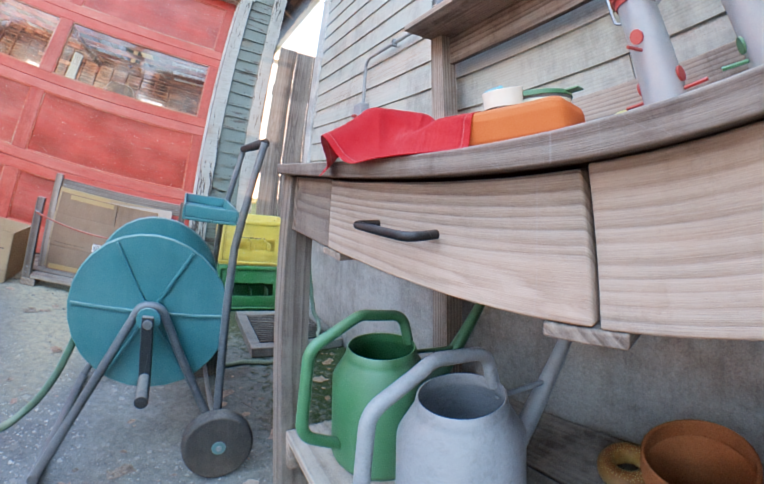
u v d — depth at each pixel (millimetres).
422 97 1247
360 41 1900
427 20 1017
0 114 1097
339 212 428
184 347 456
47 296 663
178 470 258
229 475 285
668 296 113
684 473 140
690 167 136
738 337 76
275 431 333
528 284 182
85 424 268
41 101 1307
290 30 3766
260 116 2149
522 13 880
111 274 449
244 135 2040
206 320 523
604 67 701
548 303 163
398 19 1601
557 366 357
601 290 144
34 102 1271
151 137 1719
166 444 310
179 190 1680
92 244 1020
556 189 199
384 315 460
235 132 2011
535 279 180
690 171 135
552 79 802
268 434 436
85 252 974
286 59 2371
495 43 930
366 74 1631
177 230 785
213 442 316
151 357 368
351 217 398
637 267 135
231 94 2109
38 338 440
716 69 437
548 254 182
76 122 1425
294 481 267
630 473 177
